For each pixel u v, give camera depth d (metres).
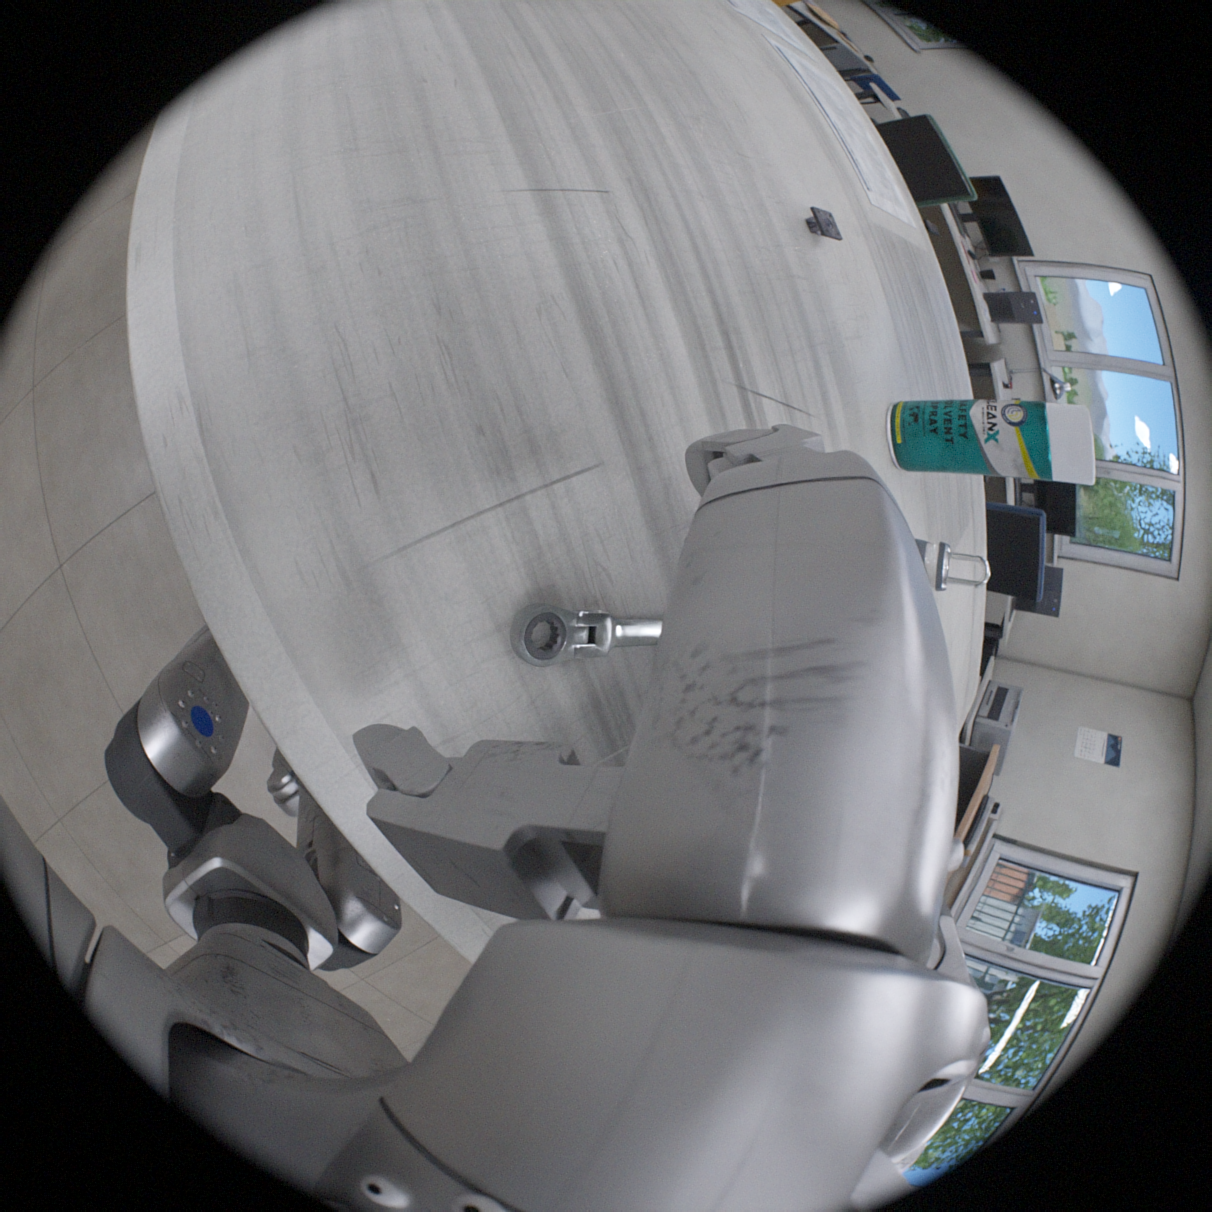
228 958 0.127
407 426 0.138
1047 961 0.947
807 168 0.252
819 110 0.271
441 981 1.150
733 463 0.115
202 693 0.285
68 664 0.511
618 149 0.159
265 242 0.093
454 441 0.148
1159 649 1.558
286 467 0.117
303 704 0.130
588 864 0.082
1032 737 2.149
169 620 0.687
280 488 0.117
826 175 0.271
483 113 0.118
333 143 0.090
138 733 0.216
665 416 0.197
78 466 0.483
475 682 0.165
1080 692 2.161
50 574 0.464
